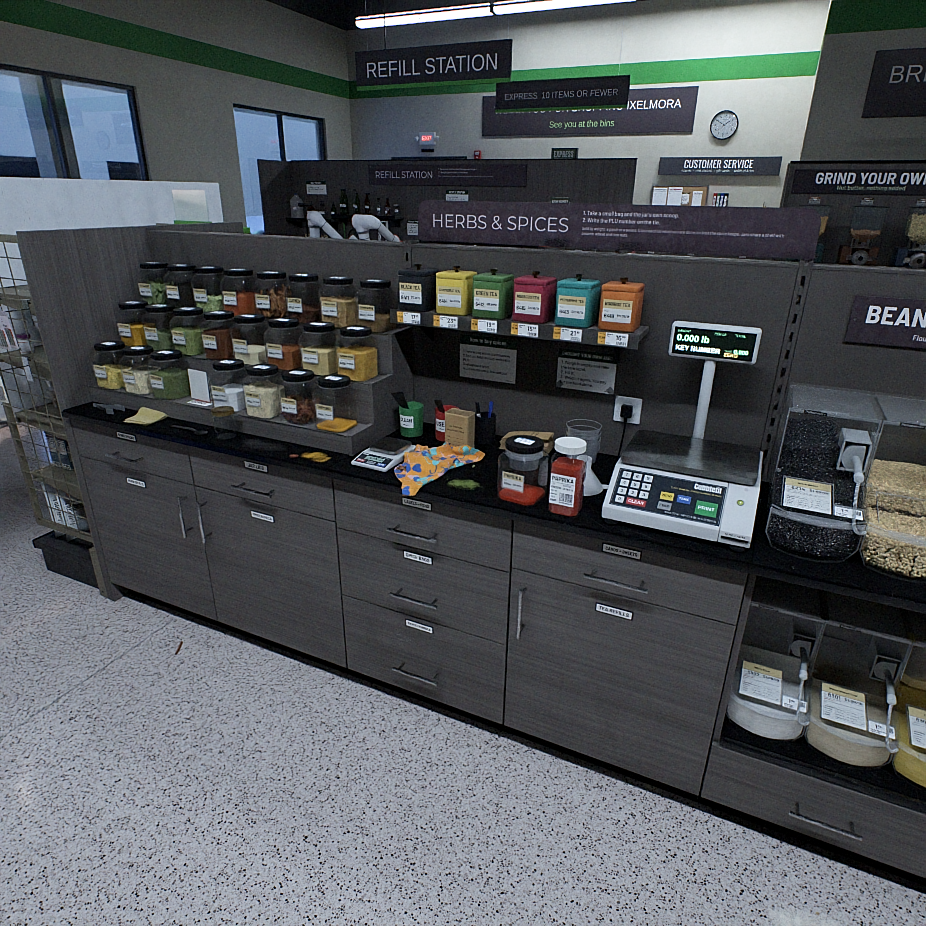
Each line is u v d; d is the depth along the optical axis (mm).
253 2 9639
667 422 1980
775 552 1531
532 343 2077
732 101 9522
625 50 9873
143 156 8514
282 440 2160
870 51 6637
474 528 1821
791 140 9385
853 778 1611
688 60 9572
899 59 6546
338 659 2287
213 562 2398
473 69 6318
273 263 2404
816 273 1672
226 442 2141
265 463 2090
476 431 2161
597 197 6551
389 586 2048
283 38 10306
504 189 6924
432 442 2169
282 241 2352
